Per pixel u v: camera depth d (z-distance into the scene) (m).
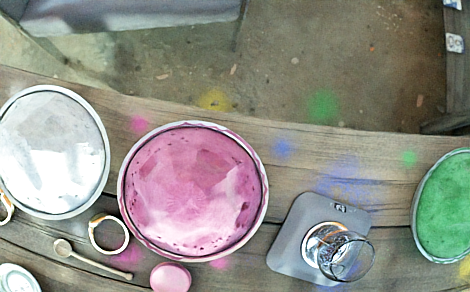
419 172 0.513
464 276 0.427
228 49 1.389
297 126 0.547
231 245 0.441
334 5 1.458
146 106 0.557
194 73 1.355
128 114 0.552
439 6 1.466
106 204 0.500
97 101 0.558
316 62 1.372
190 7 0.991
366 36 1.411
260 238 0.484
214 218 0.382
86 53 1.377
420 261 0.452
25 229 0.475
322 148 0.534
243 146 0.489
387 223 0.484
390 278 0.445
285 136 0.542
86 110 0.508
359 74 1.354
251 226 0.451
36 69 1.350
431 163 0.517
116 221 0.490
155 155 0.454
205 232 0.411
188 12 1.004
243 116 0.553
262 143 0.538
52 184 0.413
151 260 0.468
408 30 1.422
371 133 0.541
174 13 1.003
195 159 0.424
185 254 0.424
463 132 1.172
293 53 1.384
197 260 0.427
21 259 0.453
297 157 0.530
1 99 0.554
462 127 1.188
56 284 0.442
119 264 0.464
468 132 1.140
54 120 0.460
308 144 0.537
